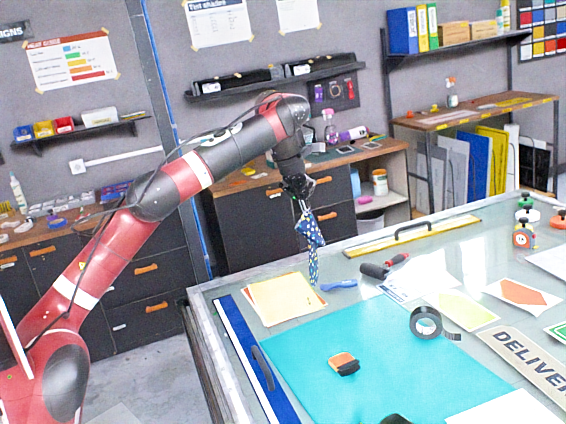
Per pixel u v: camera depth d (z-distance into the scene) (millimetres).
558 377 1261
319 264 2056
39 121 3396
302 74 3637
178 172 1141
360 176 4266
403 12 3728
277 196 3396
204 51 3608
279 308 1763
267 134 1208
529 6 4347
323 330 1611
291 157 1415
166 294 3289
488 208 2308
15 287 2975
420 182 4319
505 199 2348
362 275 1918
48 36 3274
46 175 3504
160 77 1883
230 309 1794
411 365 1398
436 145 4042
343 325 1619
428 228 2122
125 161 3644
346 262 2036
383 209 4197
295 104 1246
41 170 3485
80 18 3304
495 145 4237
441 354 1421
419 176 3976
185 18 3509
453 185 3972
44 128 3331
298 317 1722
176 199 1144
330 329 1610
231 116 3797
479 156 4157
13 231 3075
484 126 4521
